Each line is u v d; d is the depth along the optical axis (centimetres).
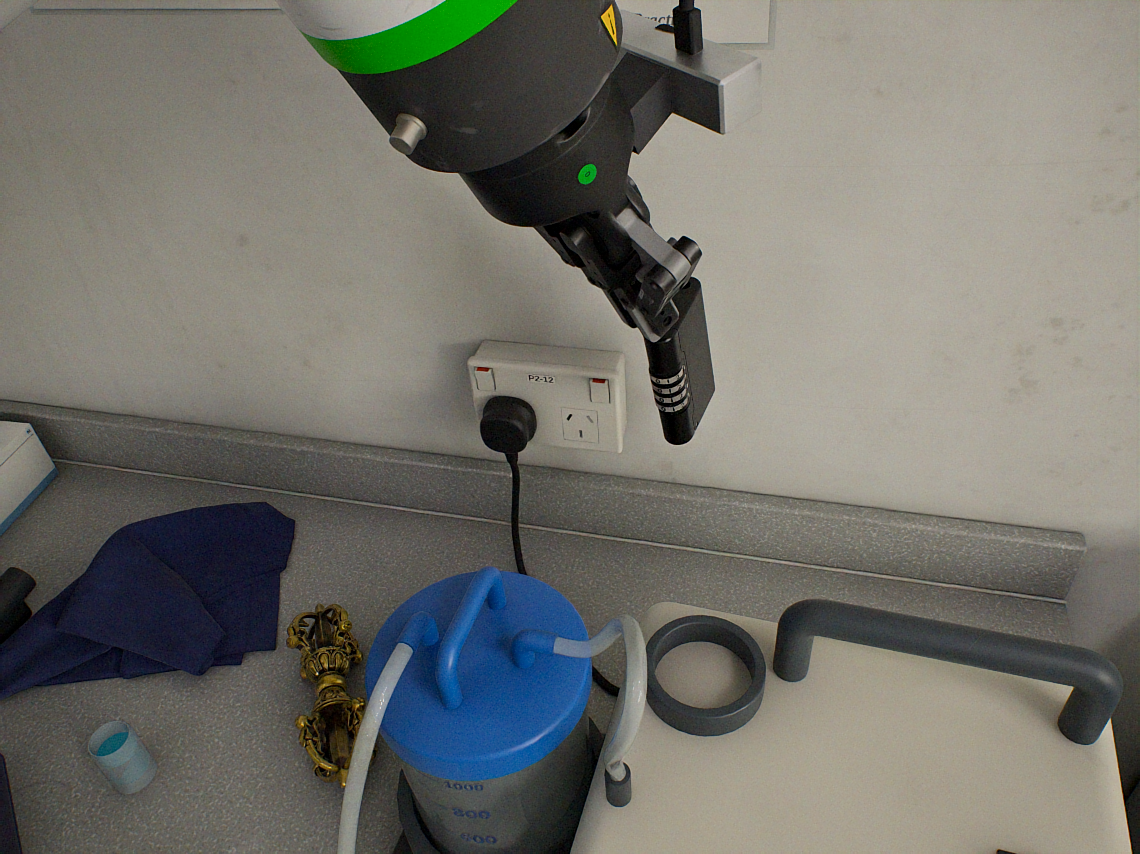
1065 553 65.8
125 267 73.5
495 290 65.7
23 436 84.1
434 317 68.8
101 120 64.7
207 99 61.4
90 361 82.2
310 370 75.8
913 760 42.1
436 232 63.7
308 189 64.1
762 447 68.9
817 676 45.9
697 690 45.8
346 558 77.5
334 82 58.3
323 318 71.7
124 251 72.4
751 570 73.4
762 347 63.1
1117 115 48.1
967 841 39.1
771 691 45.4
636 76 39.2
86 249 73.3
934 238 54.9
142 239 71.1
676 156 55.7
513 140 31.6
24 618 73.4
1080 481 63.6
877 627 41.7
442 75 29.1
